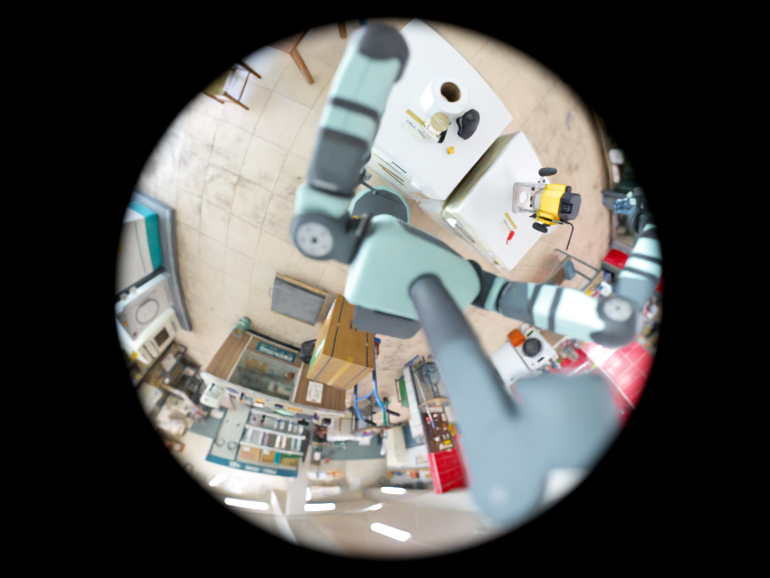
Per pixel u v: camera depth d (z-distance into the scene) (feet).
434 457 11.447
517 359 9.133
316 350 4.871
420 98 1.341
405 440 19.904
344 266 5.570
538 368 7.976
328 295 6.187
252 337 6.504
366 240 0.825
